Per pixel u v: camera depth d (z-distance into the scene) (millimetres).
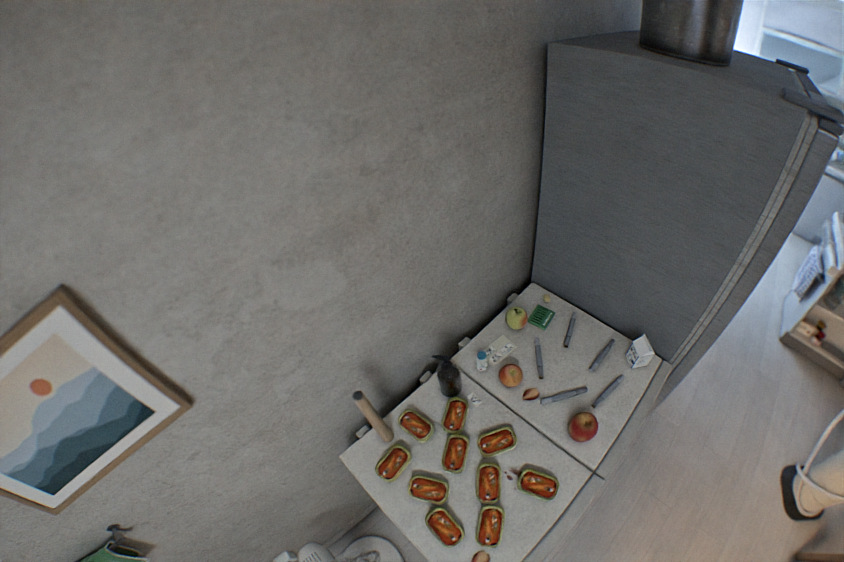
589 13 866
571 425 831
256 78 407
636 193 804
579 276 1140
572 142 864
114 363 405
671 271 843
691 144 620
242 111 419
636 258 916
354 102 540
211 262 492
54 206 279
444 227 886
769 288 2158
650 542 1233
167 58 308
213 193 446
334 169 581
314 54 447
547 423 897
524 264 1363
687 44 564
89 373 375
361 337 859
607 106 725
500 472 796
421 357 1127
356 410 1003
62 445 359
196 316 510
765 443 1397
